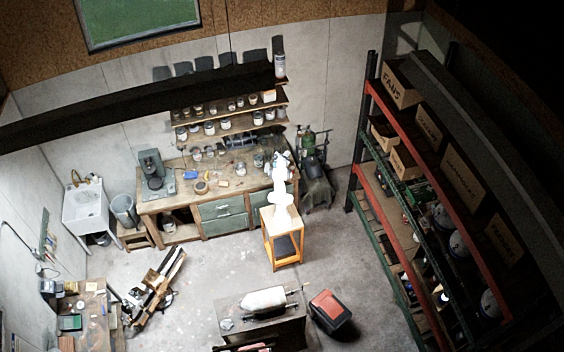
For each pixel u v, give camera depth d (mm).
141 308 3796
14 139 2117
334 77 4425
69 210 4334
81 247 4577
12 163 3130
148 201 4191
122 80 3666
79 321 3234
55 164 4130
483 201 2348
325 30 3927
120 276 4480
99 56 3386
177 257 4286
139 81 3741
